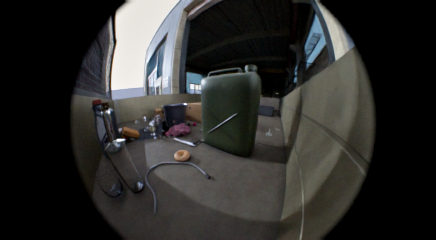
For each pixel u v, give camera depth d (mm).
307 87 224
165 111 814
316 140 136
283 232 74
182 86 2710
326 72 92
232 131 433
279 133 754
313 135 157
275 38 3877
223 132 464
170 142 555
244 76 339
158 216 124
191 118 1105
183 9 1440
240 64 10195
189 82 9493
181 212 160
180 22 1681
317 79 140
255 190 248
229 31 3911
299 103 335
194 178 300
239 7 1971
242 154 434
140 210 115
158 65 3281
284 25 2408
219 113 451
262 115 1612
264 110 1579
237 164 391
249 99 360
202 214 166
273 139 638
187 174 315
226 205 199
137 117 1130
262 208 177
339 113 65
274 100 2717
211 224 138
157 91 3565
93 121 191
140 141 505
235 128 420
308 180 114
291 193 164
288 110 682
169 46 2145
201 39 4873
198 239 93
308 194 89
